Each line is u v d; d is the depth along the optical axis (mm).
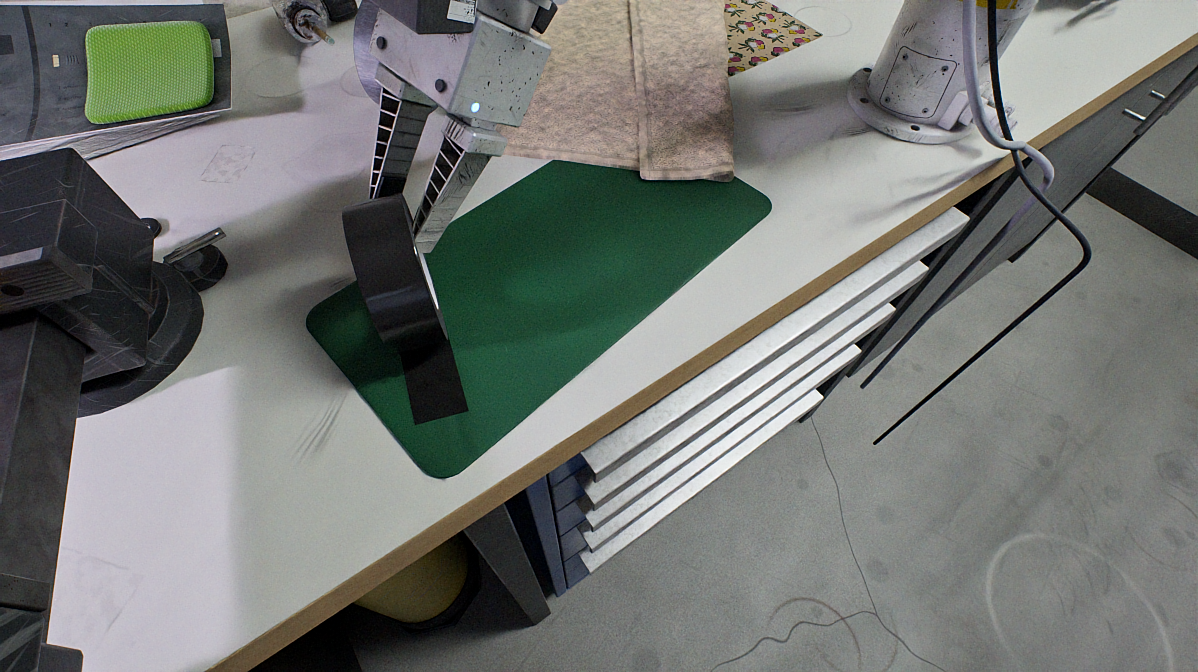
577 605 1128
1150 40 621
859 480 1280
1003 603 1142
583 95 541
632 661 1075
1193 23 642
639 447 457
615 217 454
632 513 696
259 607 295
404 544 316
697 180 480
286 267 423
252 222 448
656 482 609
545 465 362
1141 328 1528
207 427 350
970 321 1533
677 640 1096
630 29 609
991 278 1619
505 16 288
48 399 275
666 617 1118
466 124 312
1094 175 1338
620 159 488
